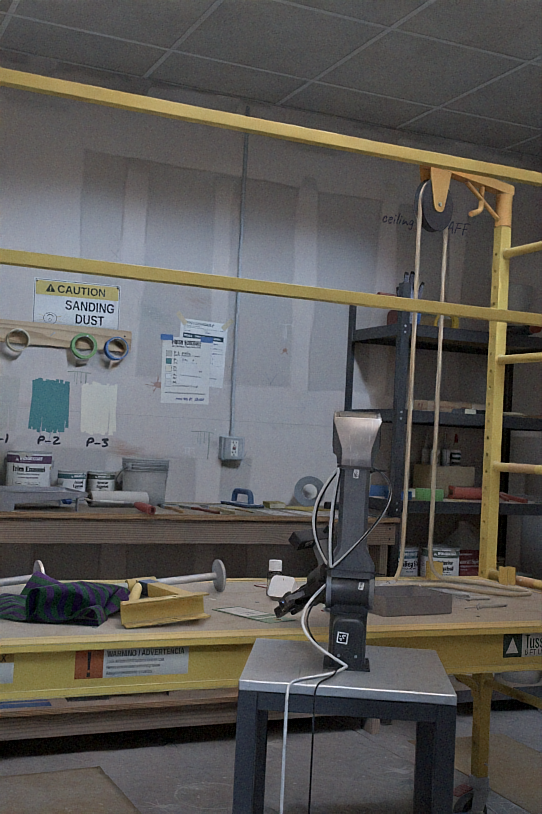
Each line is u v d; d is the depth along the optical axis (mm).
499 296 3069
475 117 4525
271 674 1630
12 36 3872
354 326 4649
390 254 4736
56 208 4091
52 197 4085
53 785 3276
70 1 3529
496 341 3064
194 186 4337
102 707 3556
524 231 5054
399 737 4012
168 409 4282
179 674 1939
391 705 1567
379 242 4712
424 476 4618
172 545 4288
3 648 1771
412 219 4787
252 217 4448
